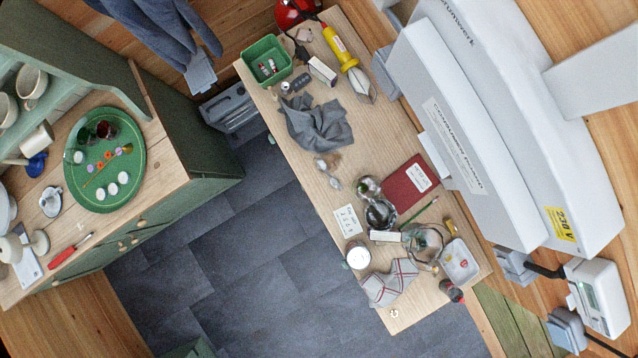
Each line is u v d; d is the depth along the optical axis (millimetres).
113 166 1013
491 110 421
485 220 521
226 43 1343
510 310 1896
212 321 1891
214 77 1199
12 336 1001
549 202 392
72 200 1012
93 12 744
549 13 325
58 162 1016
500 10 359
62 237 1009
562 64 312
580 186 354
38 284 1004
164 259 1901
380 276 960
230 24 1228
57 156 1017
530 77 357
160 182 1014
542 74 352
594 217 353
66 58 638
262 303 1894
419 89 496
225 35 1281
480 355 1883
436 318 1891
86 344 1419
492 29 359
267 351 1886
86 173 1013
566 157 355
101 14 772
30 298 1226
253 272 1900
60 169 1015
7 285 1002
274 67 1005
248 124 1923
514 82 357
